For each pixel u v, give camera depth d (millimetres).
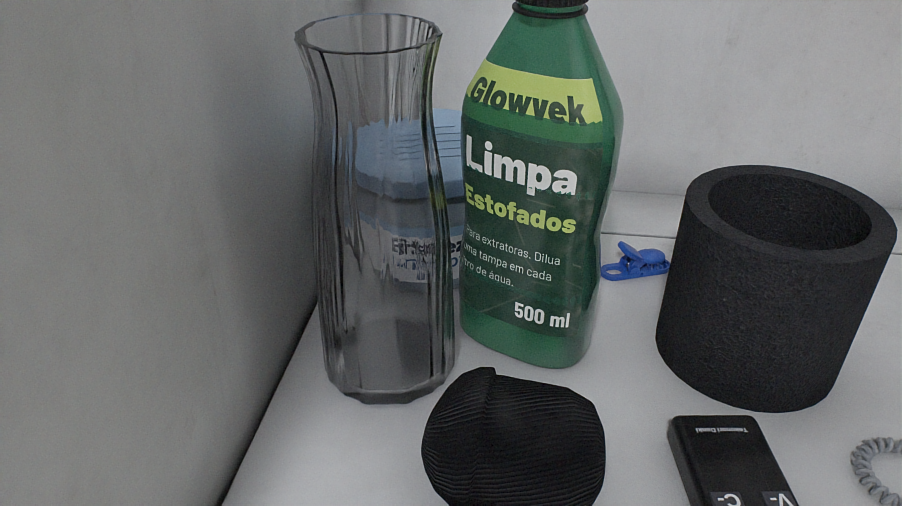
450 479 304
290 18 397
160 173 270
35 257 204
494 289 408
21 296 200
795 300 350
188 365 305
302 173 438
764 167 423
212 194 316
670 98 564
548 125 337
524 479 305
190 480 315
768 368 377
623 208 589
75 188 220
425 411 395
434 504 343
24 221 199
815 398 395
